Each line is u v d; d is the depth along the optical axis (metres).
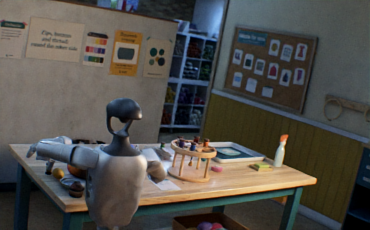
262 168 2.733
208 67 7.467
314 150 4.485
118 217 1.650
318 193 4.422
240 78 5.323
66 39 3.730
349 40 4.196
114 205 1.623
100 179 1.569
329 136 4.349
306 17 4.605
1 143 3.600
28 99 3.659
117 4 6.404
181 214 4.046
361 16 4.088
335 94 4.317
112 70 4.093
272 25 4.971
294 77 4.703
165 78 4.489
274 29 4.948
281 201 3.052
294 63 4.706
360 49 4.099
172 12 13.255
